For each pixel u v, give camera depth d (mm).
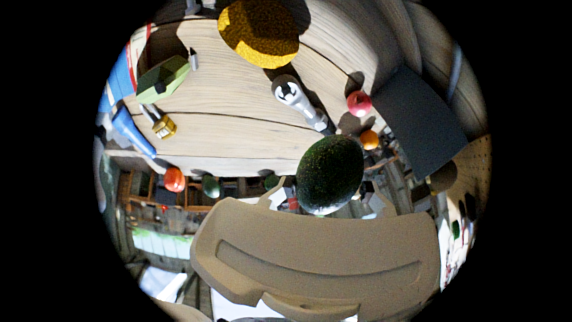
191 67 78
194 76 91
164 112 104
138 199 692
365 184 93
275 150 324
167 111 106
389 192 2258
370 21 55
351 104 186
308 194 93
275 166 424
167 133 122
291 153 364
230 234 62
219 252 50
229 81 123
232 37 58
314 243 54
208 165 295
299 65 130
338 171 84
